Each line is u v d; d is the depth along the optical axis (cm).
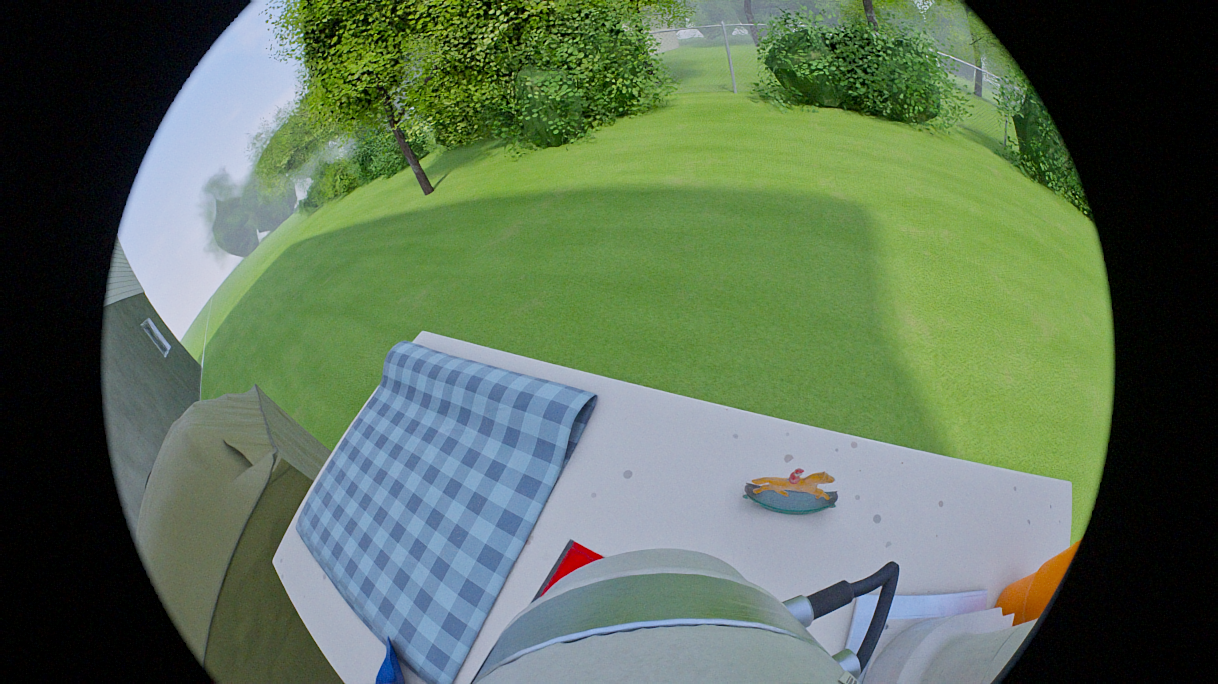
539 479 43.4
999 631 8.1
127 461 78.5
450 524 41.8
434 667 29.3
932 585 22.2
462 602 34.7
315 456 80.6
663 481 39.9
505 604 34.4
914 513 28.0
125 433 91.0
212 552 34.8
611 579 6.3
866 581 7.9
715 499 36.9
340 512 46.6
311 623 34.3
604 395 49.7
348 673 28.8
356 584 37.6
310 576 40.1
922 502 28.3
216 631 26.7
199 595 27.6
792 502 33.5
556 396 47.7
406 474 48.6
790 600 8.2
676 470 40.3
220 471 42.1
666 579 6.0
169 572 23.2
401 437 53.7
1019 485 22.4
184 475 35.7
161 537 25.4
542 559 37.2
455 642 31.4
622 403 48.1
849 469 34.0
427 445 51.2
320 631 33.4
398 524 43.3
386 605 35.2
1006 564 18.1
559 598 6.1
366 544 41.9
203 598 28.0
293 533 46.5
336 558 40.9
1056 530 14.8
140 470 95.3
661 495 38.9
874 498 31.0
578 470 43.5
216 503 39.4
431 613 34.0
